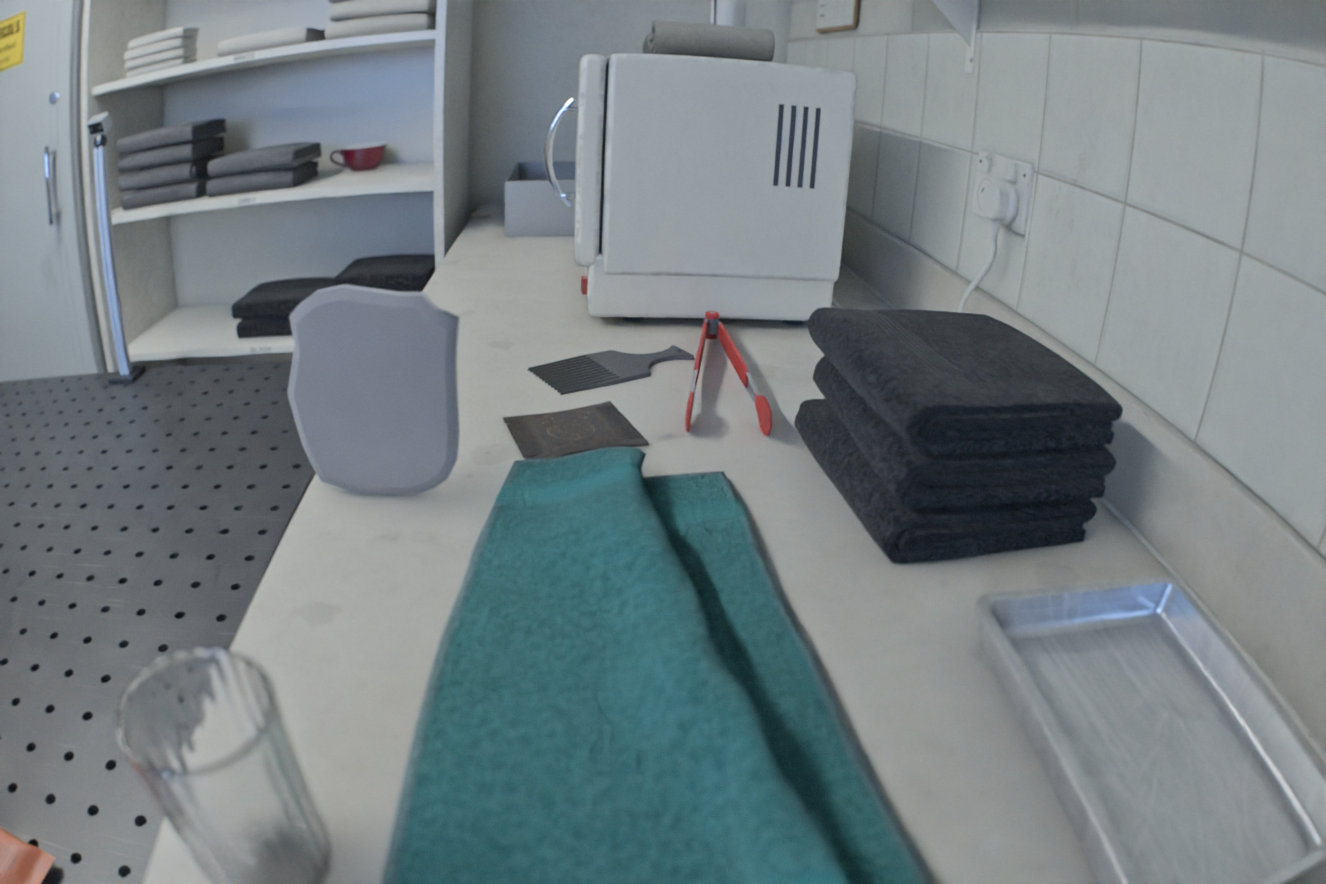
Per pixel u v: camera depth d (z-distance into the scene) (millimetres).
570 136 1602
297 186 1321
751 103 793
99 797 437
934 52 876
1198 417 485
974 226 831
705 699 343
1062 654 416
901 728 373
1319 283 348
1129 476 559
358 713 361
